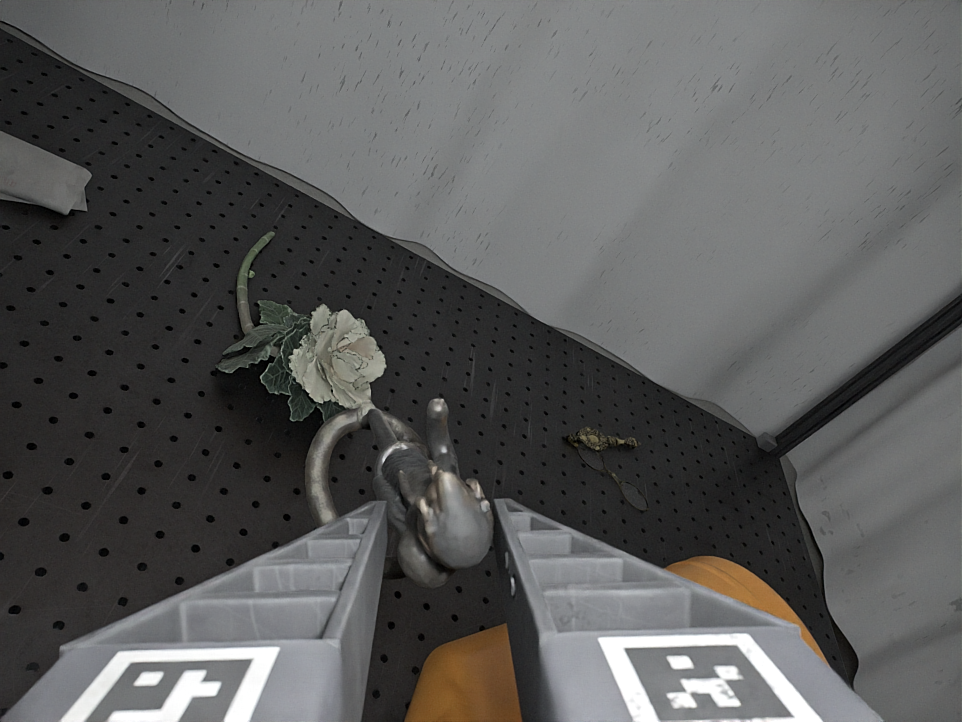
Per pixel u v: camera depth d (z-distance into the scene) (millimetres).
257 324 652
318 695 73
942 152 734
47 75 736
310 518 544
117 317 577
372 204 835
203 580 471
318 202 833
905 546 766
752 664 77
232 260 691
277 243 744
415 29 722
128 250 631
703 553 764
